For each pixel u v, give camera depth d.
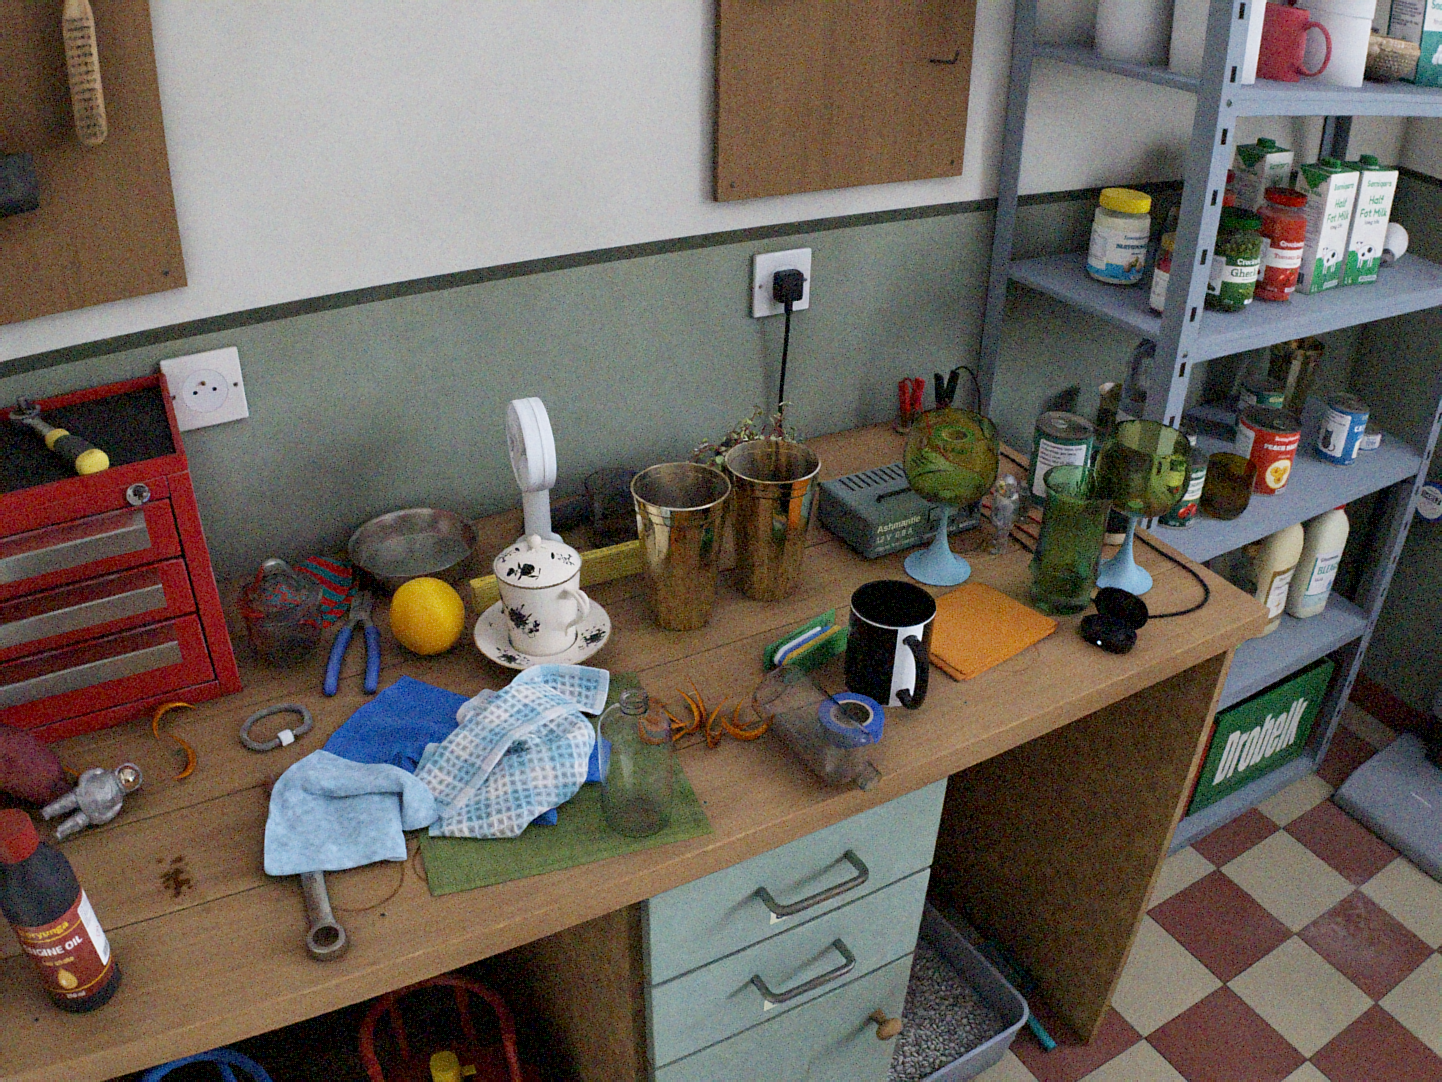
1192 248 1.310
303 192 1.137
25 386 1.076
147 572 1.000
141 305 1.104
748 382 1.529
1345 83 1.381
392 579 1.235
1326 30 1.292
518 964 1.525
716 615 1.244
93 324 1.087
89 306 1.077
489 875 0.913
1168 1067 1.669
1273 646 1.996
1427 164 2.001
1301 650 1.984
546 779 0.973
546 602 1.104
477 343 1.314
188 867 0.904
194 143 1.058
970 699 1.121
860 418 1.656
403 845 0.929
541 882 0.910
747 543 1.231
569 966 1.241
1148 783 1.478
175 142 1.048
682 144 1.323
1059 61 1.533
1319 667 2.116
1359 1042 1.672
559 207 1.286
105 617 0.968
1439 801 2.061
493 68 1.174
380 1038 1.722
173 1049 0.766
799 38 1.312
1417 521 2.226
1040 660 1.176
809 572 1.320
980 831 1.859
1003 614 1.238
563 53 1.203
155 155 1.030
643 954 1.010
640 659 1.174
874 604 1.141
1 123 0.939
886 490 1.371
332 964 0.827
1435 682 2.257
